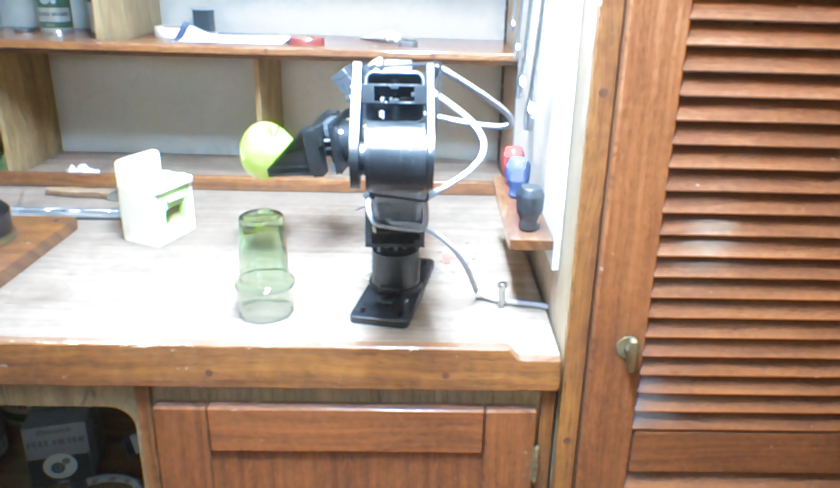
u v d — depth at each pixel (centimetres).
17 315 83.7
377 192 68.6
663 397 80.3
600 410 79.8
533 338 82.1
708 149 70.8
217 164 145.7
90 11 134.6
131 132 150.7
